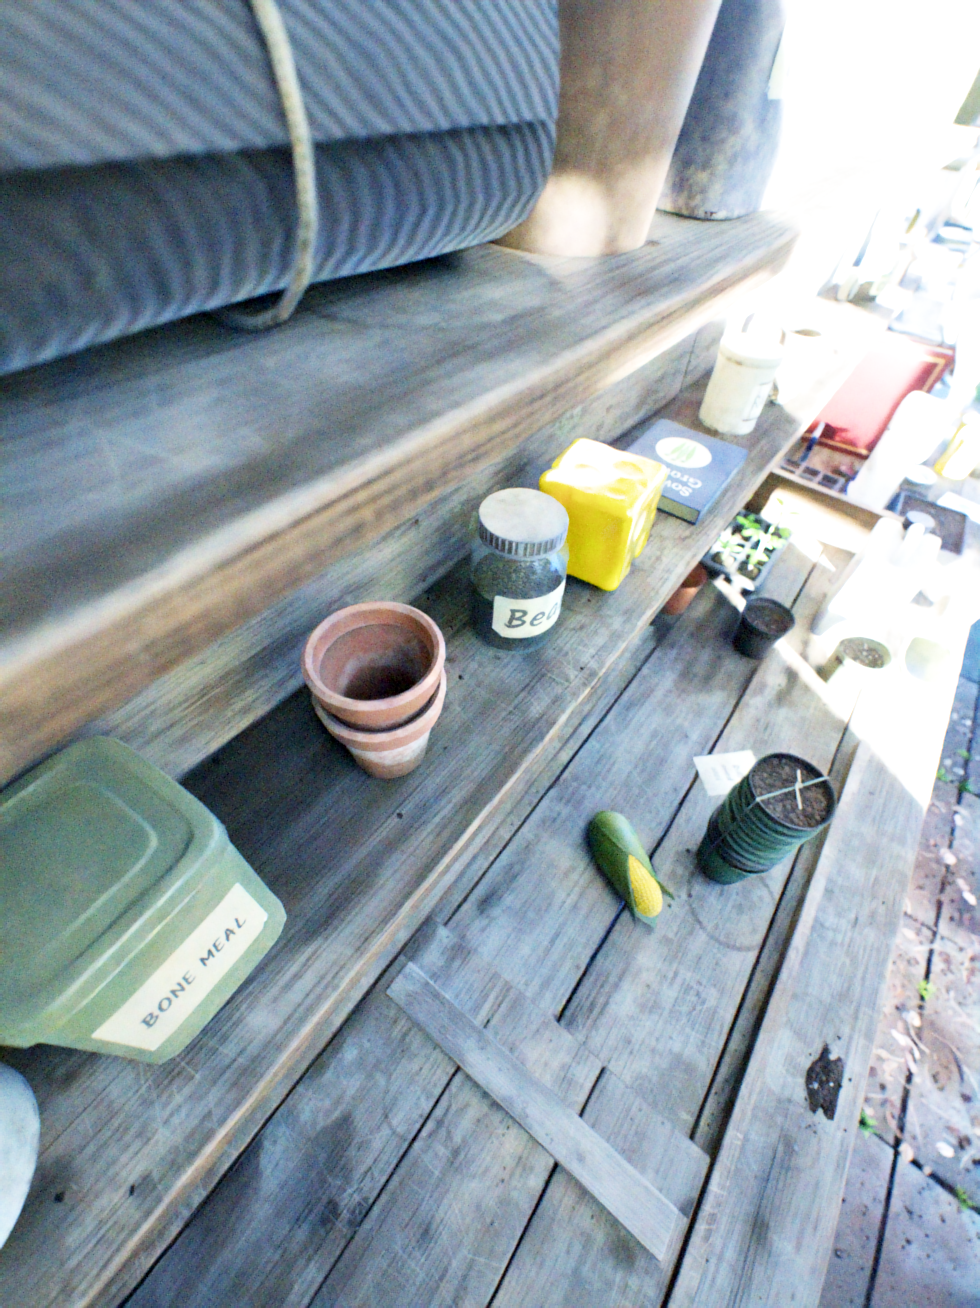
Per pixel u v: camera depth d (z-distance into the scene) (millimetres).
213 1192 524
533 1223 515
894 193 514
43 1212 269
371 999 617
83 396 147
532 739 460
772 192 358
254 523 118
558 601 488
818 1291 514
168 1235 492
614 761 860
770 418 872
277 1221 504
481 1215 515
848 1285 1135
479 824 411
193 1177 283
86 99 97
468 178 178
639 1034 631
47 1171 278
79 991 214
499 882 730
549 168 204
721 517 685
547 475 529
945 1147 1285
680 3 204
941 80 686
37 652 93
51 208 103
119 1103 296
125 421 141
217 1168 521
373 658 400
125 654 105
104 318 127
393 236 176
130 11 100
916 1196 1229
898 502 1594
